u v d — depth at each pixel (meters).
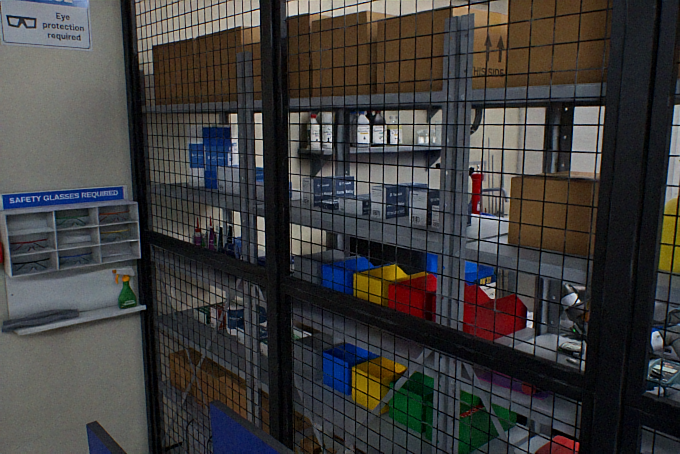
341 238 2.397
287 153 1.855
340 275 1.989
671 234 1.174
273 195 1.886
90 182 2.671
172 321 2.648
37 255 2.562
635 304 1.072
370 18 1.502
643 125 1.014
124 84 2.710
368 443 1.748
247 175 2.031
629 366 1.094
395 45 1.564
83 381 2.772
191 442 2.875
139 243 2.734
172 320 2.648
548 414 1.270
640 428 1.103
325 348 2.172
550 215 1.346
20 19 2.404
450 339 1.414
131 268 2.760
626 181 1.046
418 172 4.086
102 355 2.815
